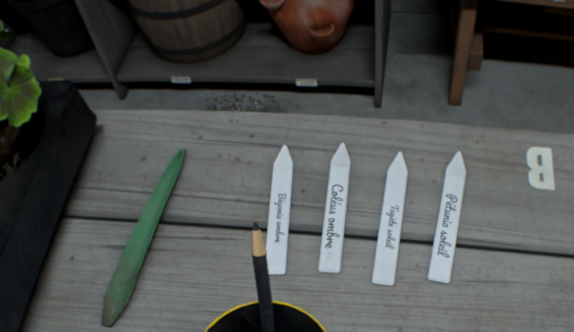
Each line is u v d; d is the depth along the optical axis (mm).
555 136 481
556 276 421
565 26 1523
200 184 484
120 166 501
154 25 1573
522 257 430
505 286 421
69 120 457
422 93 1724
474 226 446
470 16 1402
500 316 411
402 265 435
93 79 1743
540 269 425
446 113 1681
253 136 503
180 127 515
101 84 1860
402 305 420
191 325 425
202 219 469
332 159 483
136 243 456
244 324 321
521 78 1731
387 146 487
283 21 1554
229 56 1720
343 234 456
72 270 455
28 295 419
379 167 478
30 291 421
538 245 435
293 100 1747
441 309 416
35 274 427
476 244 442
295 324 320
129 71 1731
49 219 441
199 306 432
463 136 487
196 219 470
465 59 1529
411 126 496
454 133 489
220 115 518
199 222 470
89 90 1852
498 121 1655
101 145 514
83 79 1747
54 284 451
